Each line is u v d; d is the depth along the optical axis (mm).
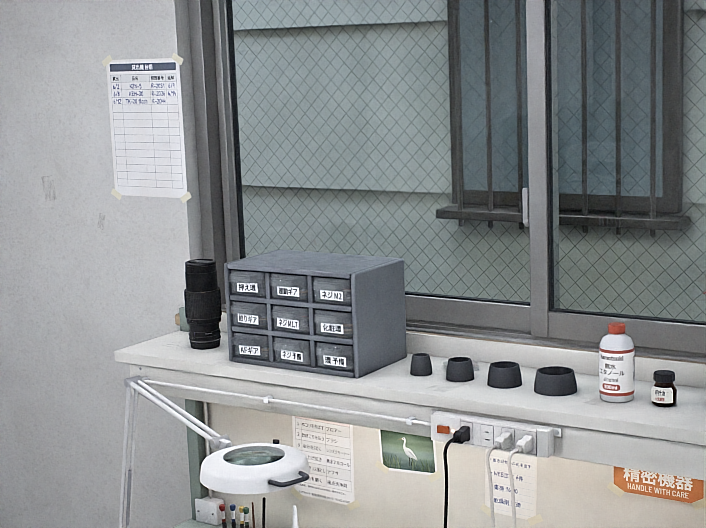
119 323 2958
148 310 2902
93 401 3048
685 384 2185
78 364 3055
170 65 2747
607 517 2295
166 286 2860
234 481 2084
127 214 2888
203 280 2551
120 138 2860
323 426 2611
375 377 2318
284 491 2696
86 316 3013
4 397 3220
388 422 2259
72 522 3158
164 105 2774
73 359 3061
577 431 2060
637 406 2081
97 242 2954
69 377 3079
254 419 2709
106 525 3094
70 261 3012
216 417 2766
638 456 2009
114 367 2991
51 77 2947
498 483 2407
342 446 2593
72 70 2908
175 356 2530
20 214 3079
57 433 3135
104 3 2822
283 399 2380
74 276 3013
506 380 2210
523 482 2377
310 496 2659
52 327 3083
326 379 2317
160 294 2874
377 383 2278
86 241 2973
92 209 2945
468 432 2133
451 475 2462
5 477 3269
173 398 2904
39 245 3060
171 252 2835
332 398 2318
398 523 2549
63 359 3080
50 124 2974
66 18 2891
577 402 2116
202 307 2555
